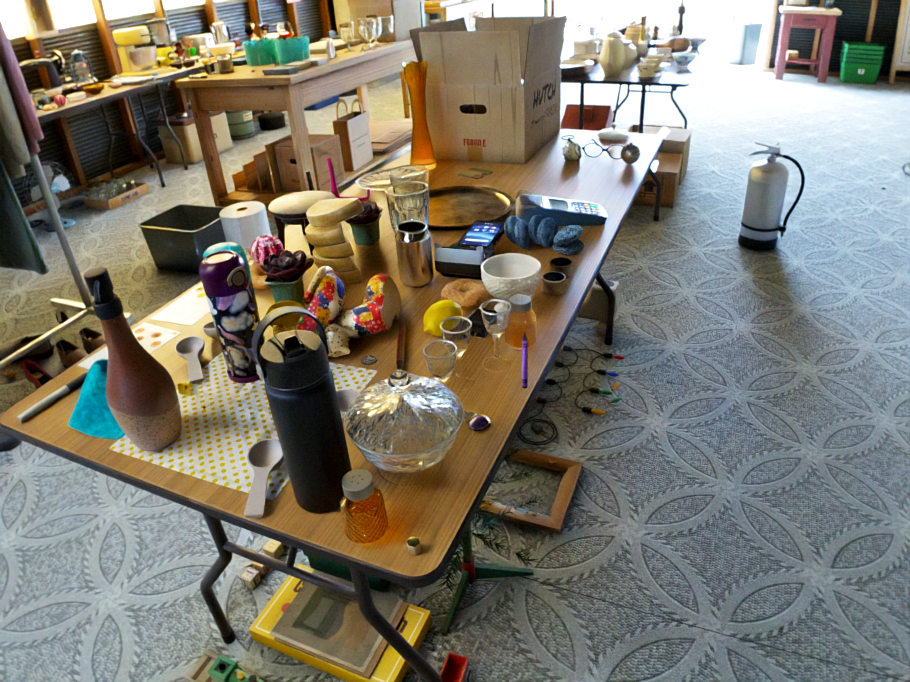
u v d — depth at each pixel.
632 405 2.012
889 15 6.240
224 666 1.271
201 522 1.702
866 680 1.183
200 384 0.963
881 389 1.978
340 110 6.342
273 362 0.616
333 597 1.407
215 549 1.617
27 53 4.063
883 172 3.821
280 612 1.389
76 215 4.123
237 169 4.728
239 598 1.483
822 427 1.849
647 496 1.677
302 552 1.595
